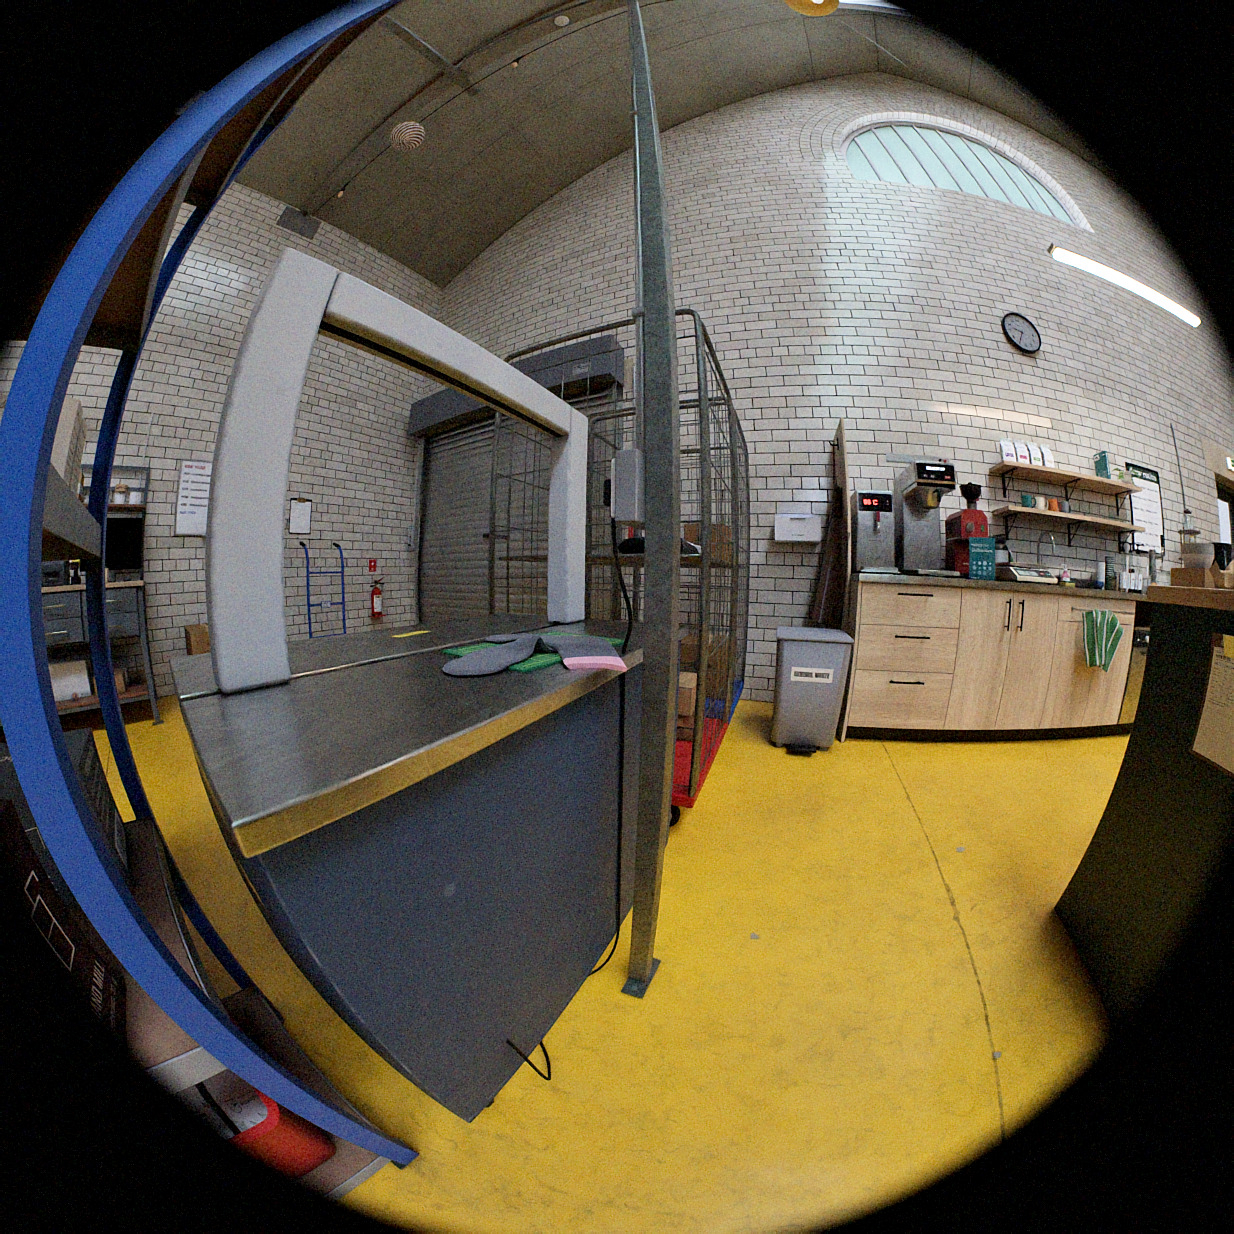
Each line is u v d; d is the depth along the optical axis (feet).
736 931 2.353
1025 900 1.528
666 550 1.657
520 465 10.611
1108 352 3.055
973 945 1.411
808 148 5.663
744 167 6.756
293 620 9.012
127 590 3.460
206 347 4.941
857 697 5.751
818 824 3.720
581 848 1.609
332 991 0.518
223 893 1.674
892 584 5.407
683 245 8.067
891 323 6.226
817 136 5.346
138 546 4.269
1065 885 1.365
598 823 1.772
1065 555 4.951
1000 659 4.554
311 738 0.727
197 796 2.758
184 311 3.858
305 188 4.711
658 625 1.696
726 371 8.124
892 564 6.069
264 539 0.989
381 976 0.577
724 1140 0.598
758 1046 1.246
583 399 9.692
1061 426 4.548
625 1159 0.527
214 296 4.471
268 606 1.021
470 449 11.424
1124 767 1.060
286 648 1.092
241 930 1.422
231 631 0.888
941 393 6.012
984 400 5.522
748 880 2.976
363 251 8.250
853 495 6.464
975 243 4.403
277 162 3.161
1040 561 5.323
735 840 3.638
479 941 0.936
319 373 8.547
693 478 8.725
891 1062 0.794
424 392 12.508
